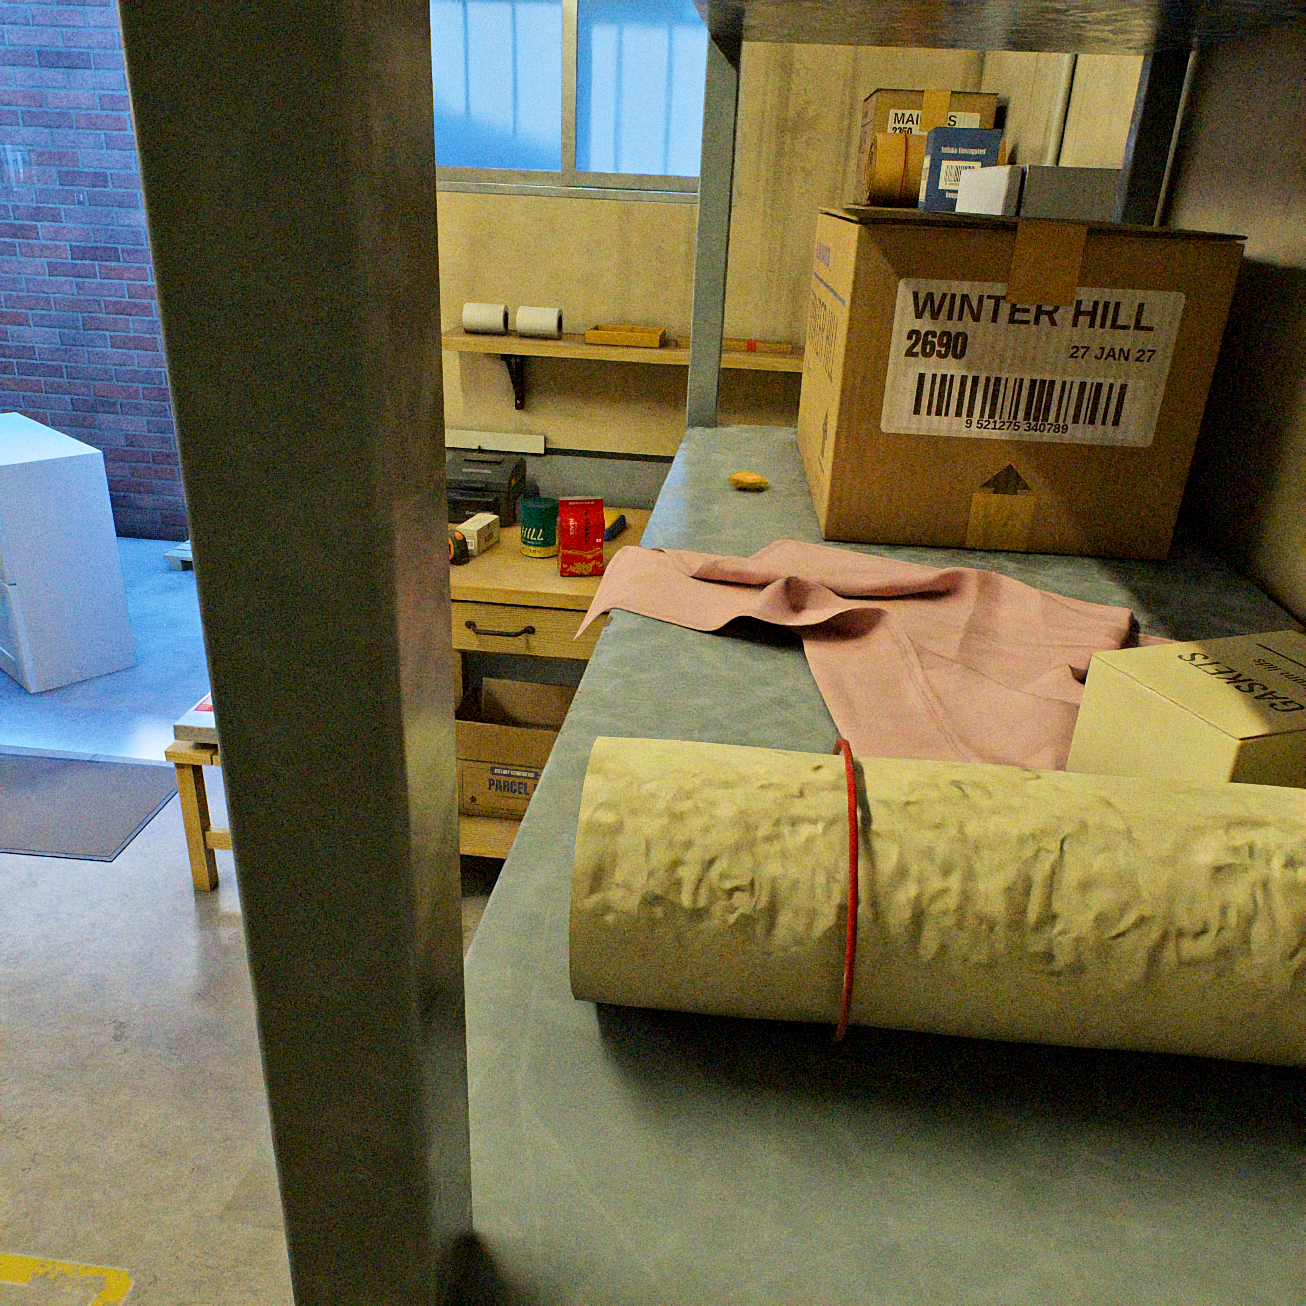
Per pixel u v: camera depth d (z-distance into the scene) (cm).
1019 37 97.5
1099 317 76.8
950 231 75.2
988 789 32.7
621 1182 29.8
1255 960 30.1
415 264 17.2
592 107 244.9
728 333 253.6
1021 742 53.2
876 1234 28.6
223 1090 206.5
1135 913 30.3
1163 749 44.7
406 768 19.1
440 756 21.1
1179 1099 33.4
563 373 261.7
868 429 81.0
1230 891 30.4
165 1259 174.3
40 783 302.9
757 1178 30.1
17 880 263.0
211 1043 217.3
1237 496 87.8
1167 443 80.1
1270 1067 34.9
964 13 86.1
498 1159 30.3
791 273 246.7
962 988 31.0
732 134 110.1
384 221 15.7
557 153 252.9
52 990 229.1
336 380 16.2
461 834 254.6
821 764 33.8
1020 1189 30.1
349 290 15.6
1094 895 30.5
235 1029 221.1
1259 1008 30.5
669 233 246.2
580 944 31.4
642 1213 28.9
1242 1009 30.5
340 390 16.2
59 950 240.6
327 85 14.5
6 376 477.3
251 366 16.2
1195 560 84.5
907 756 52.5
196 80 14.7
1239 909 30.3
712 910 31.0
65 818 287.5
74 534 347.7
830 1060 34.3
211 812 294.2
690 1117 31.9
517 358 259.2
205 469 17.0
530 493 274.7
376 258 15.6
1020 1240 28.7
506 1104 32.1
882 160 184.4
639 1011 35.9
